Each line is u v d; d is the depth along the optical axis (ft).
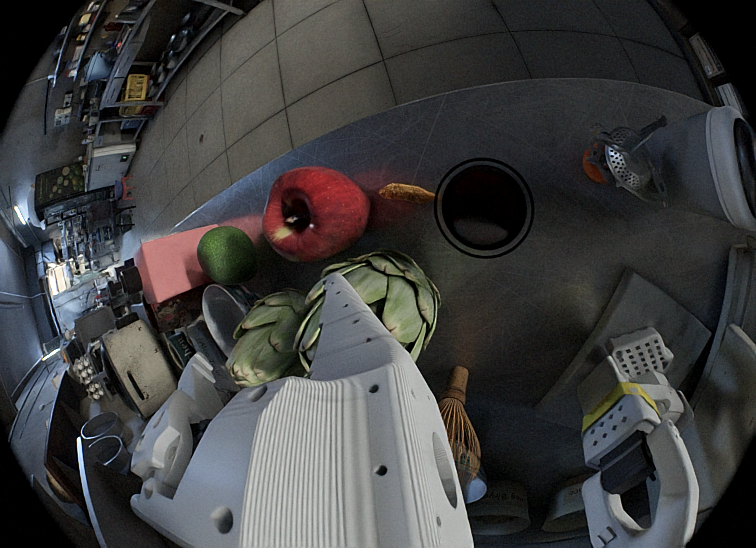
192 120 4.790
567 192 0.503
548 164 0.502
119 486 0.678
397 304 0.448
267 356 0.570
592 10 1.077
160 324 0.979
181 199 5.862
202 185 5.229
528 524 0.647
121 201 9.520
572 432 0.674
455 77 2.601
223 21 3.397
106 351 1.416
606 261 0.503
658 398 0.309
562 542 0.548
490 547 0.734
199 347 1.294
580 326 0.583
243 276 0.839
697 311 0.350
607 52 1.408
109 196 8.430
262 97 3.789
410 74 2.801
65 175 4.571
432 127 0.588
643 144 0.234
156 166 6.250
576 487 0.646
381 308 0.471
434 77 2.704
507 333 0.685
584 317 0.571
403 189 0.649
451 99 0.541
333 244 0.542
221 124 4.398
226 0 2.530
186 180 5.511
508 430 0.784
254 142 4.182
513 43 2.057
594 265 0.523
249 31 3.320
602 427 0.316
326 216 0.508
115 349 1.493
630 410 0.267
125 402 1.460
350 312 0.218
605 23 1.100
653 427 0.217
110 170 6.439
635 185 0.285
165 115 5.345
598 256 0.511
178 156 5.442
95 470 0.522
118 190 6.966
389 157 0.661
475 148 0.566
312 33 2.979
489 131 0.536
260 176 0.860
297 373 0.616
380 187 0.701
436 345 0.792
